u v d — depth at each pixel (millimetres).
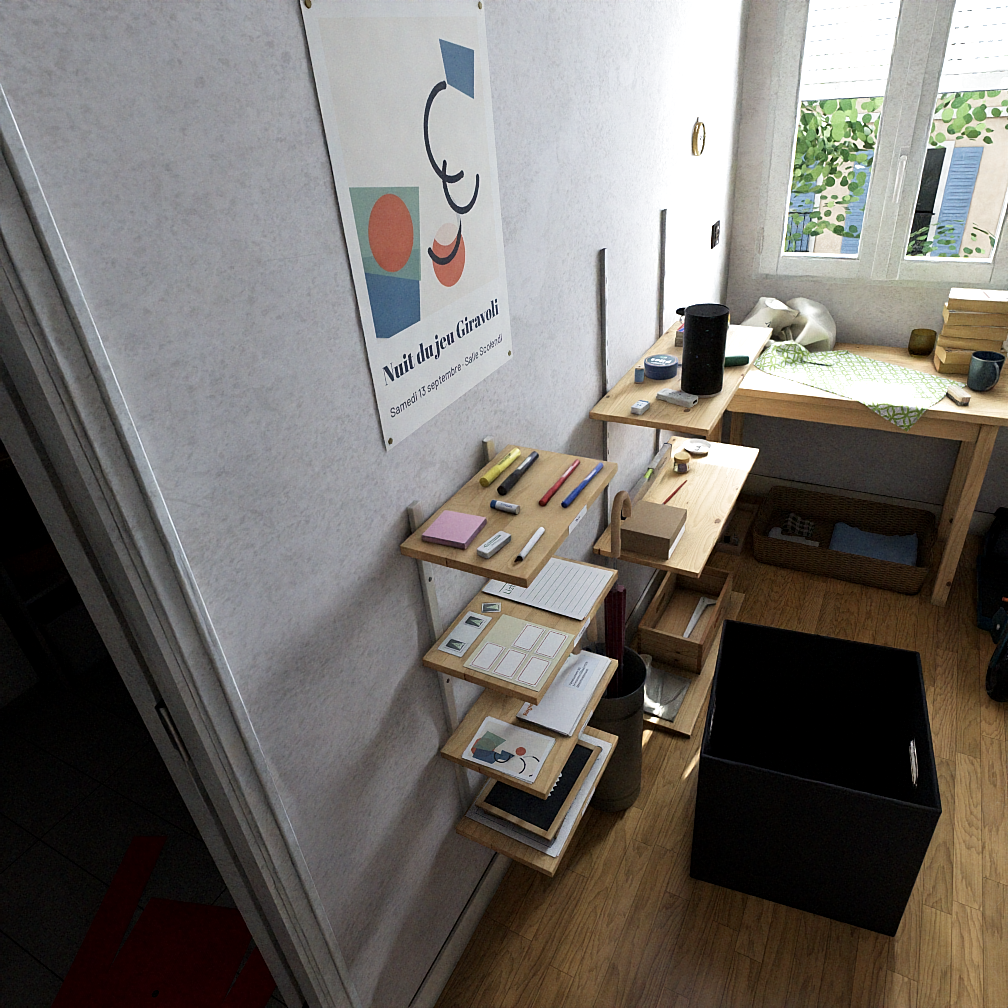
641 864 1803
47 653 2416
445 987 1601
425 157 1011
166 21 651
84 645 2548
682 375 1747
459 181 1094
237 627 866
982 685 2191
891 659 1757
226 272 757
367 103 891
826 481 3015
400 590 1165
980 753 1991
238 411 806
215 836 1063
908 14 2127
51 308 604
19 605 2305
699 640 2416
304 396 892
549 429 1566
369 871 1244
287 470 890
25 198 567
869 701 1845
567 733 1366
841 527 2851
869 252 2482
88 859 1946
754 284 2760
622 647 1820
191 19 671
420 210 1024
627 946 1642
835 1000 1516
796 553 2680
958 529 2337
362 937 1265
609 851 1840
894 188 2346
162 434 726
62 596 2630
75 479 672
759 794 1524
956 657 2295
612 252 1696
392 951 1375
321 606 997
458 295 1150
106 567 763
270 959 1254
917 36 2133
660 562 1848
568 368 1595
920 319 2550
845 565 2610
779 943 1620
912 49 2154
